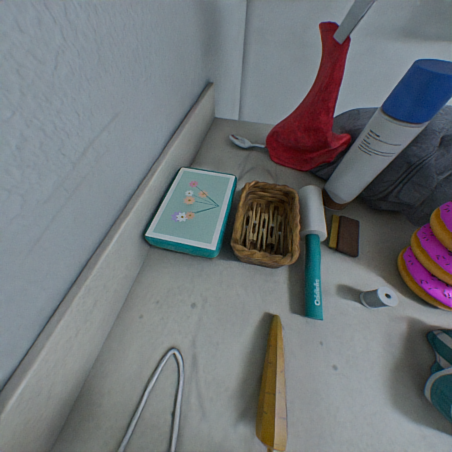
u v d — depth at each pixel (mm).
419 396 204
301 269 285
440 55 764
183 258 293
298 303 257
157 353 223
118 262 225
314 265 259
